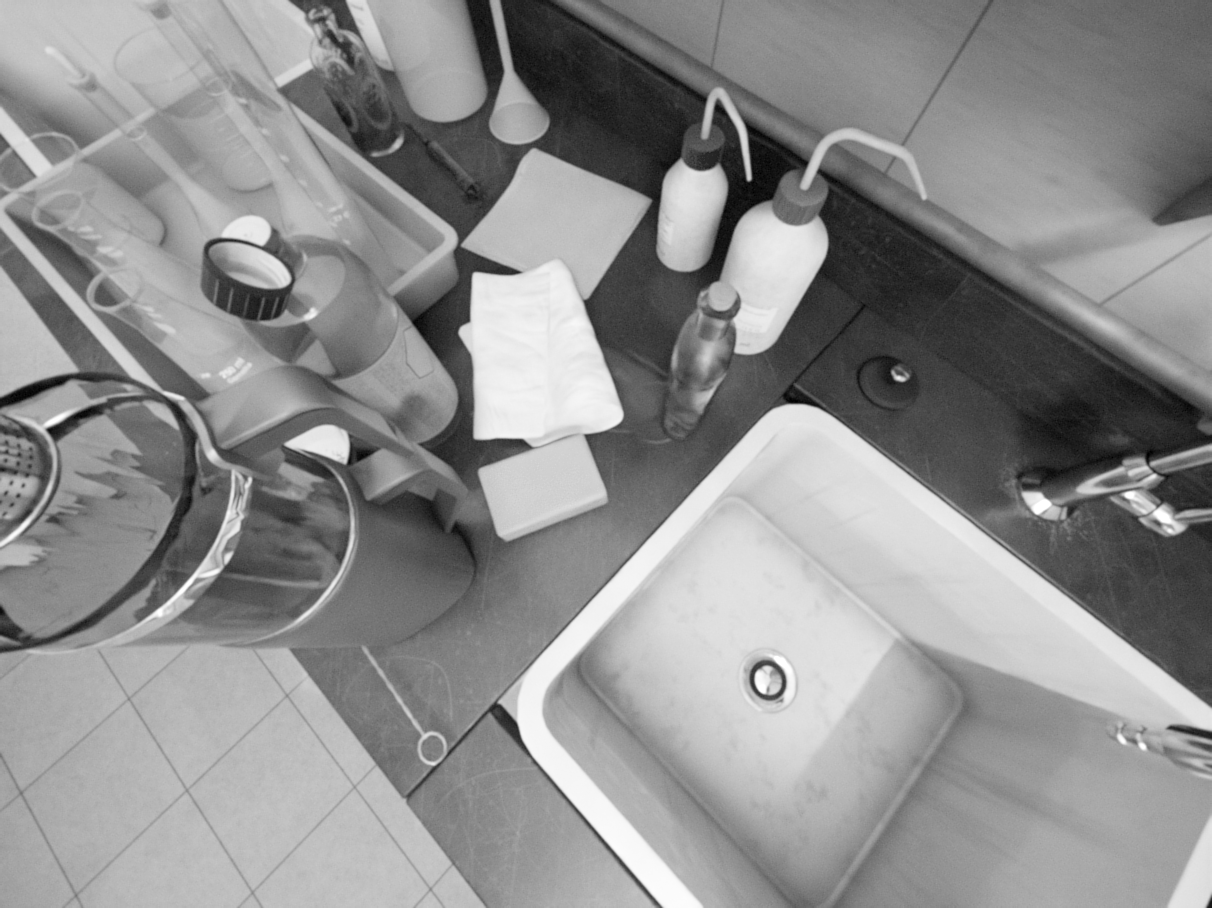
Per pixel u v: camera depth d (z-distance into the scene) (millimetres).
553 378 441
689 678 626
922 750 597
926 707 613
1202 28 236
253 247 216
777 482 581
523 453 402
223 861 1075
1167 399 347
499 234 506
